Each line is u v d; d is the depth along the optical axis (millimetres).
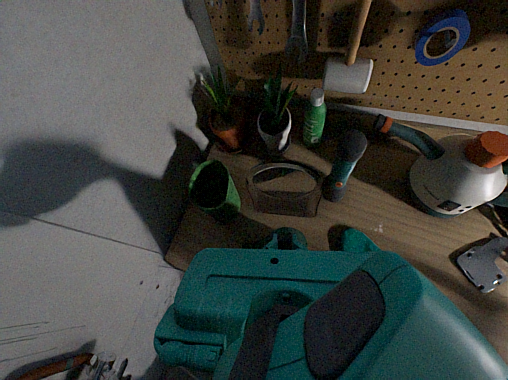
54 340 321
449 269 388
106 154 358
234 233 518
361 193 485
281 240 216
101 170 355
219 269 164
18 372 284
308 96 517
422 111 428
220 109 515
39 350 304
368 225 453
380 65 388
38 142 269
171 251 538
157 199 499
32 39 246
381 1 313
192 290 144
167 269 576
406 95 414
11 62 234
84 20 291
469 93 366
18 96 244
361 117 513
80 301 349
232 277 157
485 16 282
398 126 379
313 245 462
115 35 334
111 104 350
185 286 148
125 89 368
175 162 536
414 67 368
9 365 273
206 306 130
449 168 356
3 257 247
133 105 389
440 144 383
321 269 153
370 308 54
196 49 529
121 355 472
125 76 364
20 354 282
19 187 260
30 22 242
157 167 479
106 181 368
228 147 620
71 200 320
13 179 254
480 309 356
